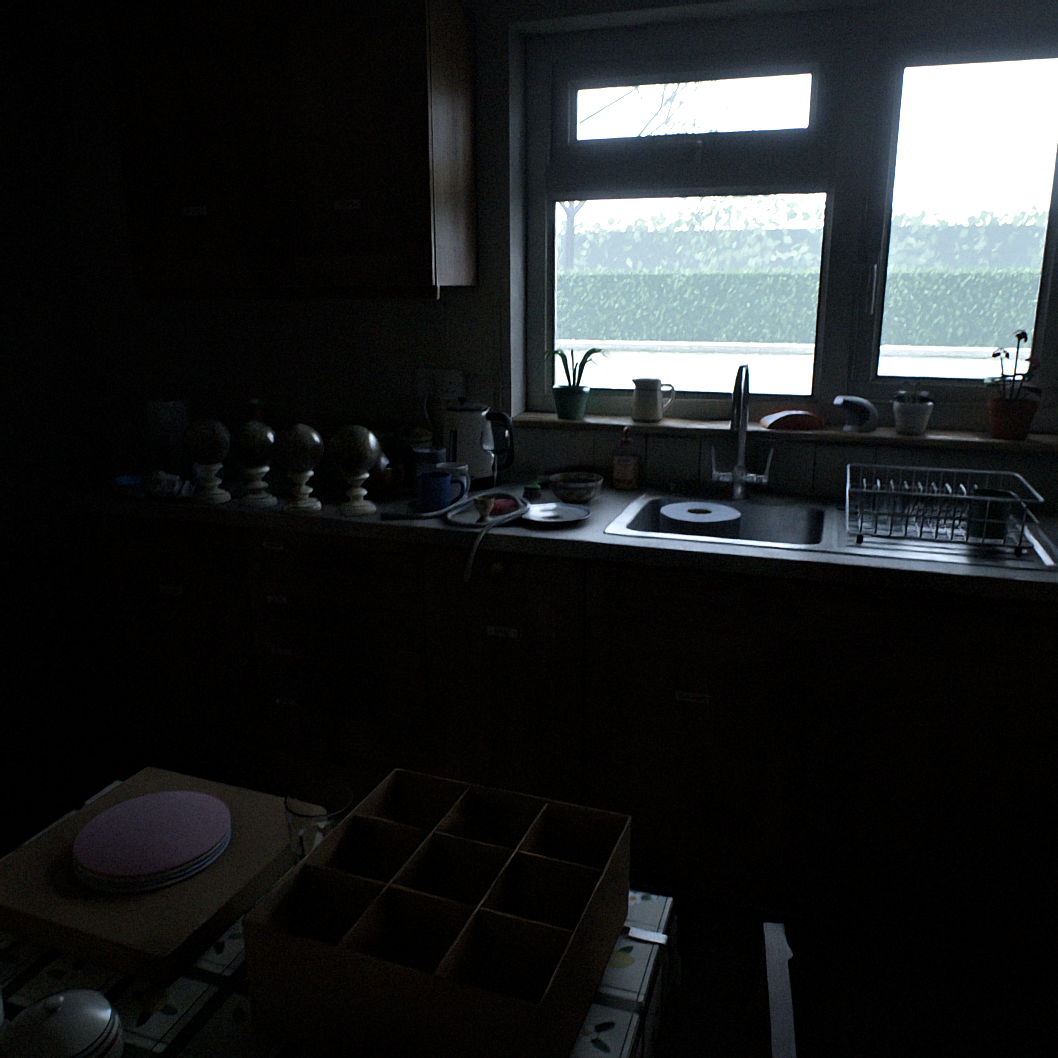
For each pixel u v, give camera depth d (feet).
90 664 10.437
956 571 5.642
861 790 6.280
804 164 7.589
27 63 8.948
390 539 6.867
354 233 7.480
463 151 7.711
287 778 7.971
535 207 8.420
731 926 6.822
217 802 3.748
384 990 2.534
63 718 10.046
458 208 7.712
